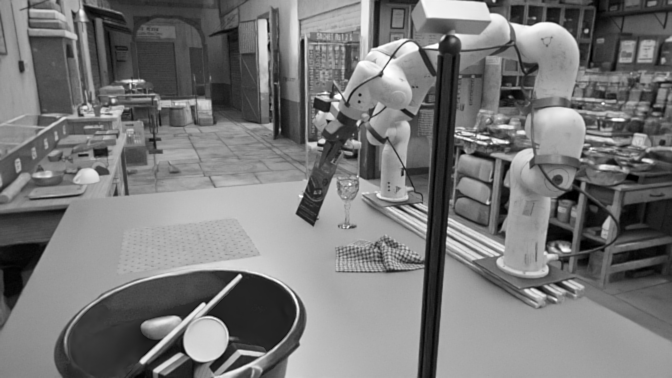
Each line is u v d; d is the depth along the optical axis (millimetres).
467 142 4143
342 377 842
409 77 1218
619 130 3625
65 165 2724
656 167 3016
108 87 7297
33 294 1134
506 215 4005
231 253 1388
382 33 5438
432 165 583
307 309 1075
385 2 5357
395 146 1773
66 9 6434
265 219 1698
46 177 2246
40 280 1207
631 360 897
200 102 11187
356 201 1932
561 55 1022
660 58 5447
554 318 1045
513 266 1184
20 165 2421
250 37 10874
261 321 930
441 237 601
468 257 1305
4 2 3596
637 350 929
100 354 811
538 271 1175
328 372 855
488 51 1084
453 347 934
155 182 5633
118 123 5120
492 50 1086
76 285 1182
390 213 1734
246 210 1800
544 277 1165
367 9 5330
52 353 904
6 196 1972
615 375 853
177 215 1734
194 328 714
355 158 7169
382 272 1270
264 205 1866
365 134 5685
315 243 1473
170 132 9726
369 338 963
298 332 737
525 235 1150
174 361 683
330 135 1183
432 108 5924
